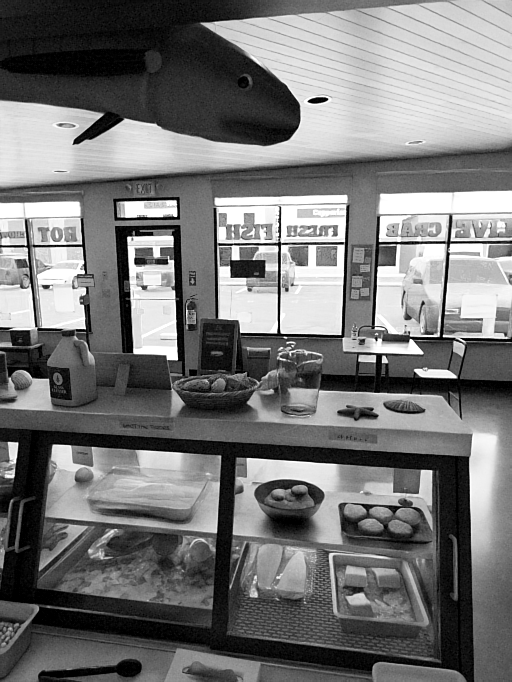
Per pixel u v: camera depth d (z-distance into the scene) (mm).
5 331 6936
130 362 1514
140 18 1128
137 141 4224
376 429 1197
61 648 1211
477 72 2916
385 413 1305
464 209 5610
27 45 1323
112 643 1244
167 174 5912
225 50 1265
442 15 2182
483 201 5559
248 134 1329
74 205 6407
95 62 1290
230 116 1306
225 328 6044
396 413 1304
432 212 5675
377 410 1330
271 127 1310
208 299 6377
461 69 2855
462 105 3580
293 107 1298
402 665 1077
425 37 2401
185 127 1354
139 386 1556
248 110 1293
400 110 3638
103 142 4206
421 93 3262
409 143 4804
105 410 1342
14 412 1366
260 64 1287
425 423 1226
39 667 1156
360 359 5644
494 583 2445
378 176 5699
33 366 6678
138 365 1513
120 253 6483
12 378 1559
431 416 1279
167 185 6156
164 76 1285
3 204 6574
